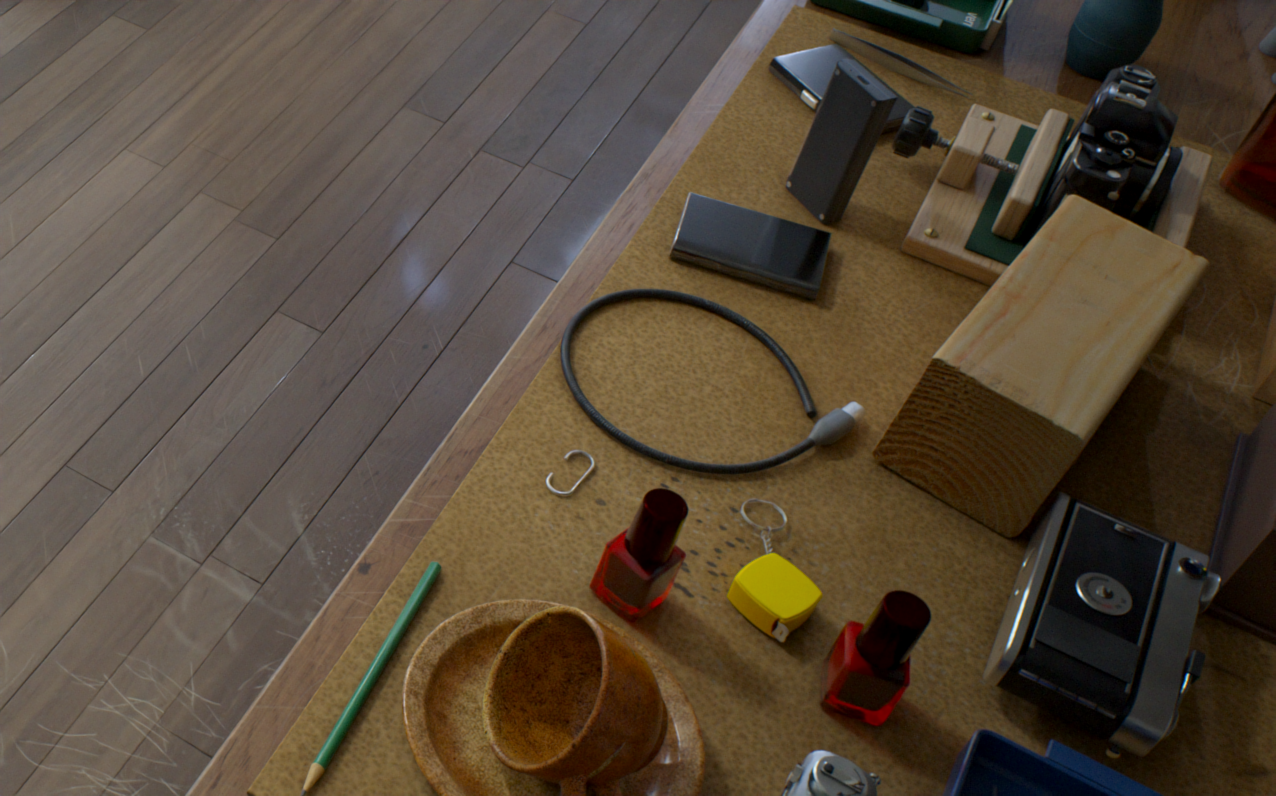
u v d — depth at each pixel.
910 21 1.283
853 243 1.101
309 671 0.847
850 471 0.953
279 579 1.858
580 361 1.012
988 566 0.906
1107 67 1.243
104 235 2.276
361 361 2.114
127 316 2.161
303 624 1.814
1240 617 0.878
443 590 0.882
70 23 2.650
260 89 2.536
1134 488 0.951
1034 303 0.928
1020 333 0.910
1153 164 1.037
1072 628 0.823
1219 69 1.272
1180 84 1.256
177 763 1.684
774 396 0.995
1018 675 0.817
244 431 2.019
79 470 1.965
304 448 2.002
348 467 1.982
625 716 0.737
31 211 2.308
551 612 0.785
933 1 1.323
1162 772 0.815
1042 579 0.846
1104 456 0.968
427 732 0.795
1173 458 0.969
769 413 0.985
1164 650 0.817
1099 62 1.241
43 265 2.228
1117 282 0.945
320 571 1.868
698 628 0.869
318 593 1.845
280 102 2.513
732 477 0.947
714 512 0.928
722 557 0.904
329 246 2.275
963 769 0.785
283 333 2.147
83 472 1.963
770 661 0.856
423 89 2.550
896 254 1.095
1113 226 0.981
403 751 0.810
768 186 1.143
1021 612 0.831
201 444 2.002
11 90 2.514
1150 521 0.933
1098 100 1.056
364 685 0.829
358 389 2.078
